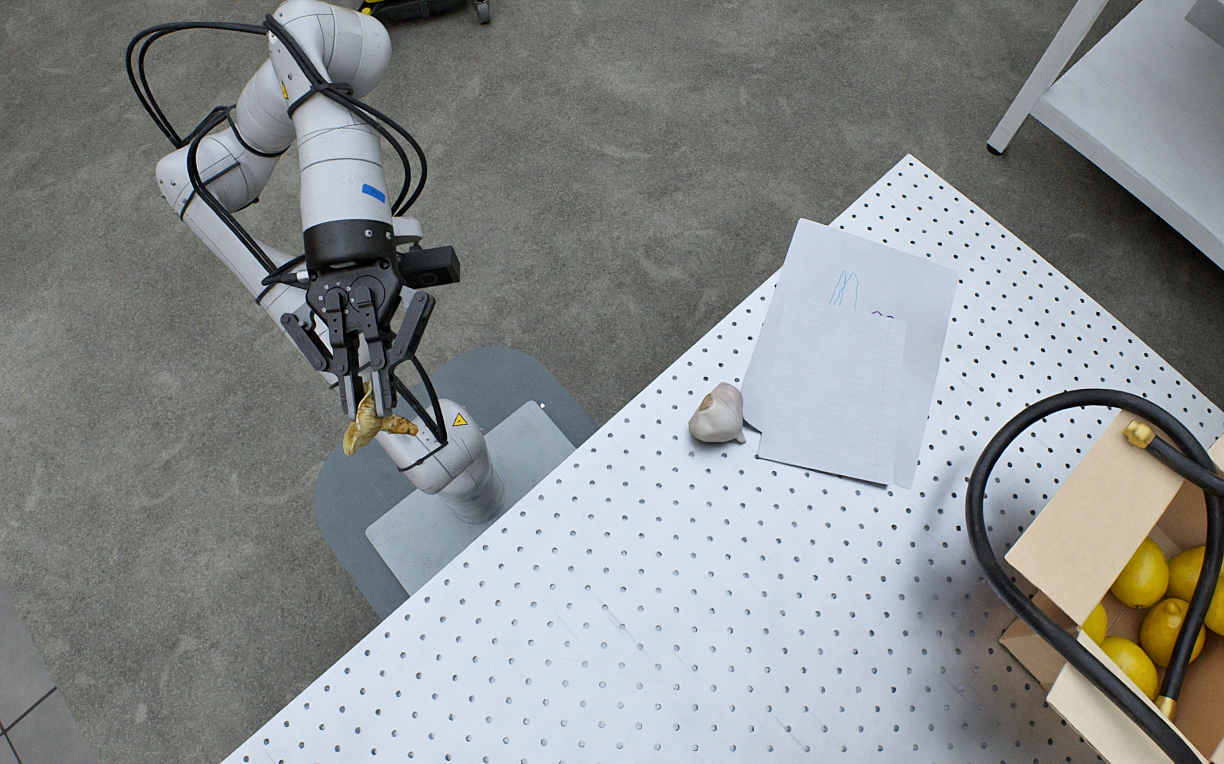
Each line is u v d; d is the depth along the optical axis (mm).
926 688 703
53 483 1479
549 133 1892
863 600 729
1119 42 1777
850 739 674
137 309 1658
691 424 779
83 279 1689
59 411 1547
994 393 826
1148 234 1808
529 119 1911
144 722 1292
